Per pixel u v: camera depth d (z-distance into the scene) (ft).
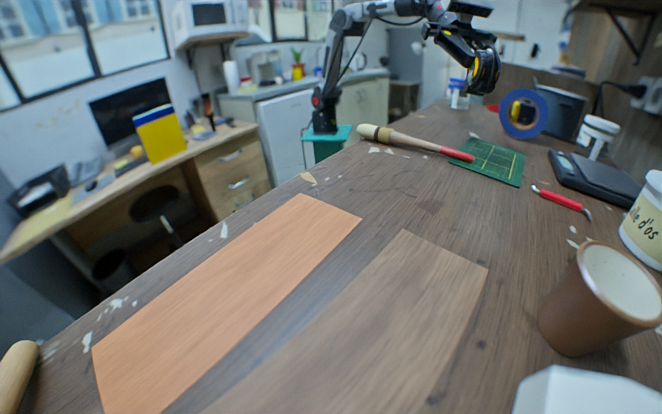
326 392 0.372
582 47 2.234
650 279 0.238
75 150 2.756
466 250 0.675
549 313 0.386
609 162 1.226
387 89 8.017
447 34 0.942
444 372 0.386
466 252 0.668
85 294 2.752
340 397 0.362
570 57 2.811
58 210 1.887
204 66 4.459
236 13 3.606
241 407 0.335
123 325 0.445
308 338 0.479
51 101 2.141
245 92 4.399
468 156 1.150
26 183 2.036
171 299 0.543
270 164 4.870
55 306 1.804
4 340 1.205
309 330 0.496
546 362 0.341
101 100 2.606
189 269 0.650
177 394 0.333
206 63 4.465
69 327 0.396
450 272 0.608
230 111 4.797
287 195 0.989
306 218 0.848
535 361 0.352
